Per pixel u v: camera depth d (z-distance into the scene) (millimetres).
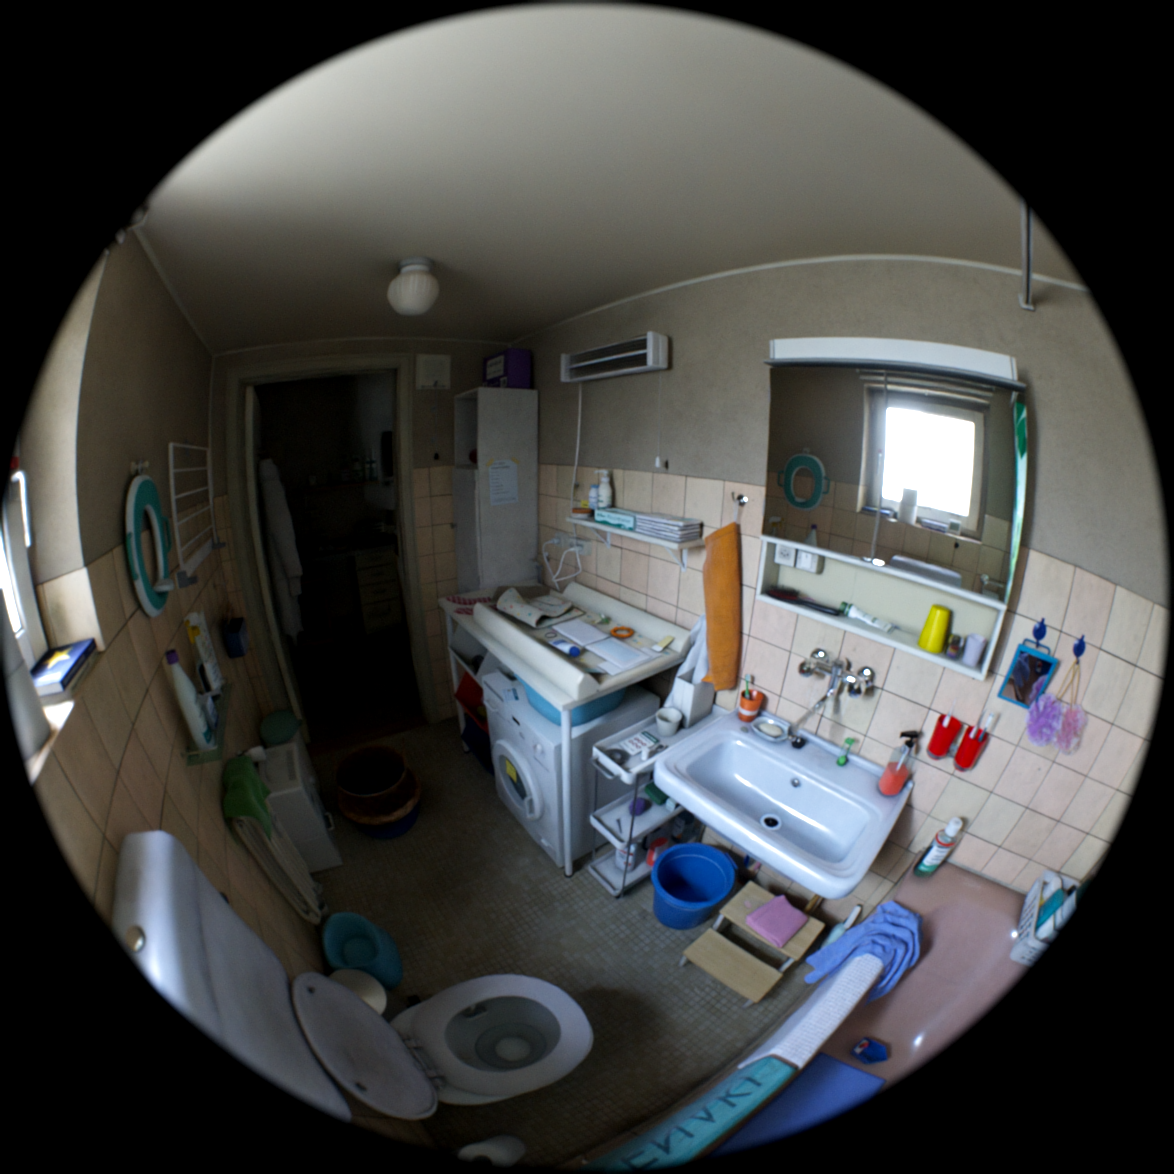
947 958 468
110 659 383
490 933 1177
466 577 2179
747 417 1135
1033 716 515
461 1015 648
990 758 650
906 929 537
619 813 1368
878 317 730
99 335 228
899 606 866
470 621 1672
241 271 631
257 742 1473
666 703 1461
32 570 213
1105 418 271
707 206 658
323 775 1865
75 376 203
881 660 927
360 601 3448
